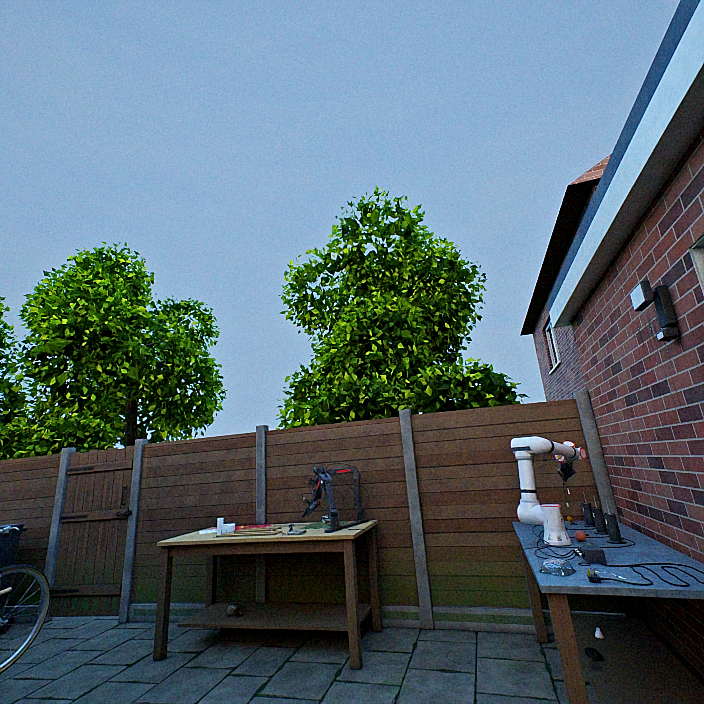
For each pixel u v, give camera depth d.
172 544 3.466
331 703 2.499
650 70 1.589
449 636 3.282
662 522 2.444
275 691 2.683
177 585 4.201
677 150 1.653
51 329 6.430
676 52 1.420
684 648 2.478
